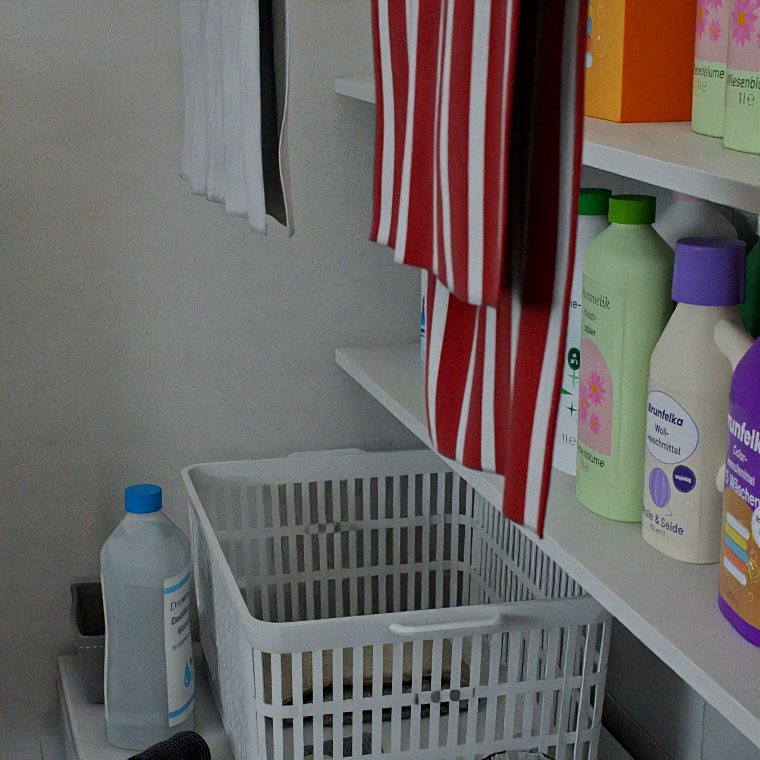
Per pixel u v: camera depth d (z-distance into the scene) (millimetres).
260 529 1967
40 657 2017
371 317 2030
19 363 1922
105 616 1722
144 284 1941
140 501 1696
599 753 1739
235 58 1293
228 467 1942
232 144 1314
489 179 730
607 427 1364
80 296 1923
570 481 1485
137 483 1997
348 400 2048
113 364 1953
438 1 788
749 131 1131
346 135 1965
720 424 1250
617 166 1162
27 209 1882
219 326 1978
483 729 1788
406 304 2038
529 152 736
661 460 1288
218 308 1973
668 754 1736
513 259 780
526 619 1523
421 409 1726
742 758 1572
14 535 1970
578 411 1420
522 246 765
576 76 696
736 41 1136
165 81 1890
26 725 2033
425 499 2011
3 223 1878
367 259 2010
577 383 1479
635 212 1341
